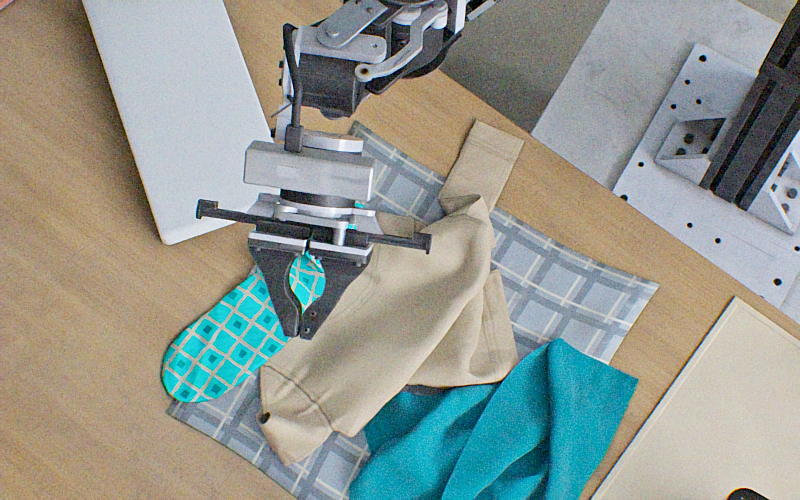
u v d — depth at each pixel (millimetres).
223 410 1281
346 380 1270
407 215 1335
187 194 1310
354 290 1311
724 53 1770
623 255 1328
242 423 1277
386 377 1263
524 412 1270
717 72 1752
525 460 1266
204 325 1300
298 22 1392
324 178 1061
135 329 1303
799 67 1380
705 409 1285
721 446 1276
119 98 1337
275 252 1128
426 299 1294
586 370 1292
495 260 1323
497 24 2300
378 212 1328
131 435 1275
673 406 1286
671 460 1272
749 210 1693
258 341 1295
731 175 1642
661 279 1322
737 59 1768
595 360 1296
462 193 1339
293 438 1247
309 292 1306
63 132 1357
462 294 1281
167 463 1268
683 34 1777
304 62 1094
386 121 1363
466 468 1246
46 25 1388
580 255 1326
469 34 2294
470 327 1284
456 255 1299
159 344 1299
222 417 1279
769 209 1664
